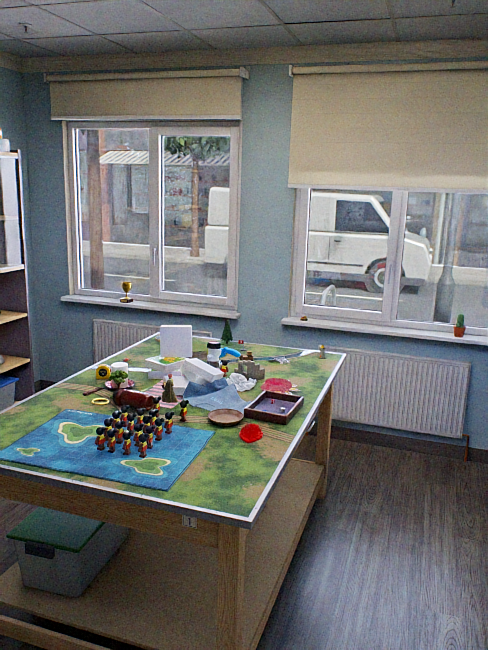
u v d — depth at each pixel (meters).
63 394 2.571
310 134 3.781
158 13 3.093
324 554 2.939
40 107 4.491
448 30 3.243
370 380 4.072
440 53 3.512
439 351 3.928
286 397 2.549
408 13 2.962
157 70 4.127
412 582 2.750
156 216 4.415
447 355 3.916
